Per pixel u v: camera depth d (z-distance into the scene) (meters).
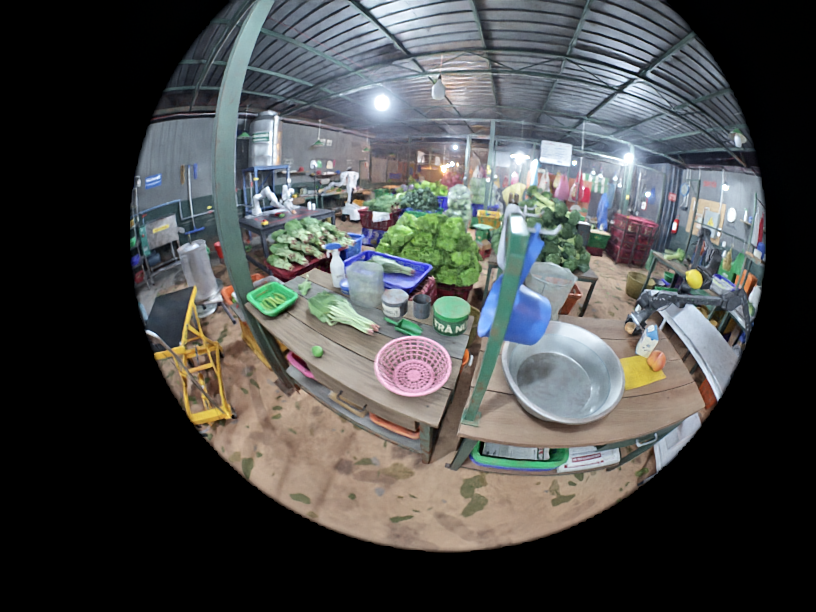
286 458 0.388
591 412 0.306
